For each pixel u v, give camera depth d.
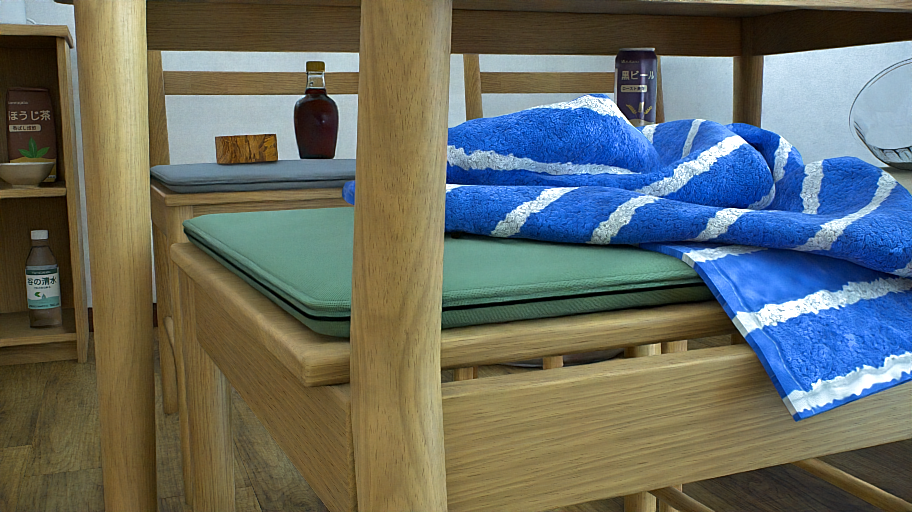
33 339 1.988
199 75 1.617
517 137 0.520
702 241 0.469
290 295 0.409
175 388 1.658
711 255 0.454
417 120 0.320
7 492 1.317
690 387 0.407
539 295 0.415
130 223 0.709
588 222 0.474
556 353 0.412
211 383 0.699
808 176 0.543
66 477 1.370
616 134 0.533
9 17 1.940
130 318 0.716
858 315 0.450
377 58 0.315
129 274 0.712
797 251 0.471
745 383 0.419
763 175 0.538
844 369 0.425
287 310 0.430
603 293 0.427
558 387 0.380
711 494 1.279
